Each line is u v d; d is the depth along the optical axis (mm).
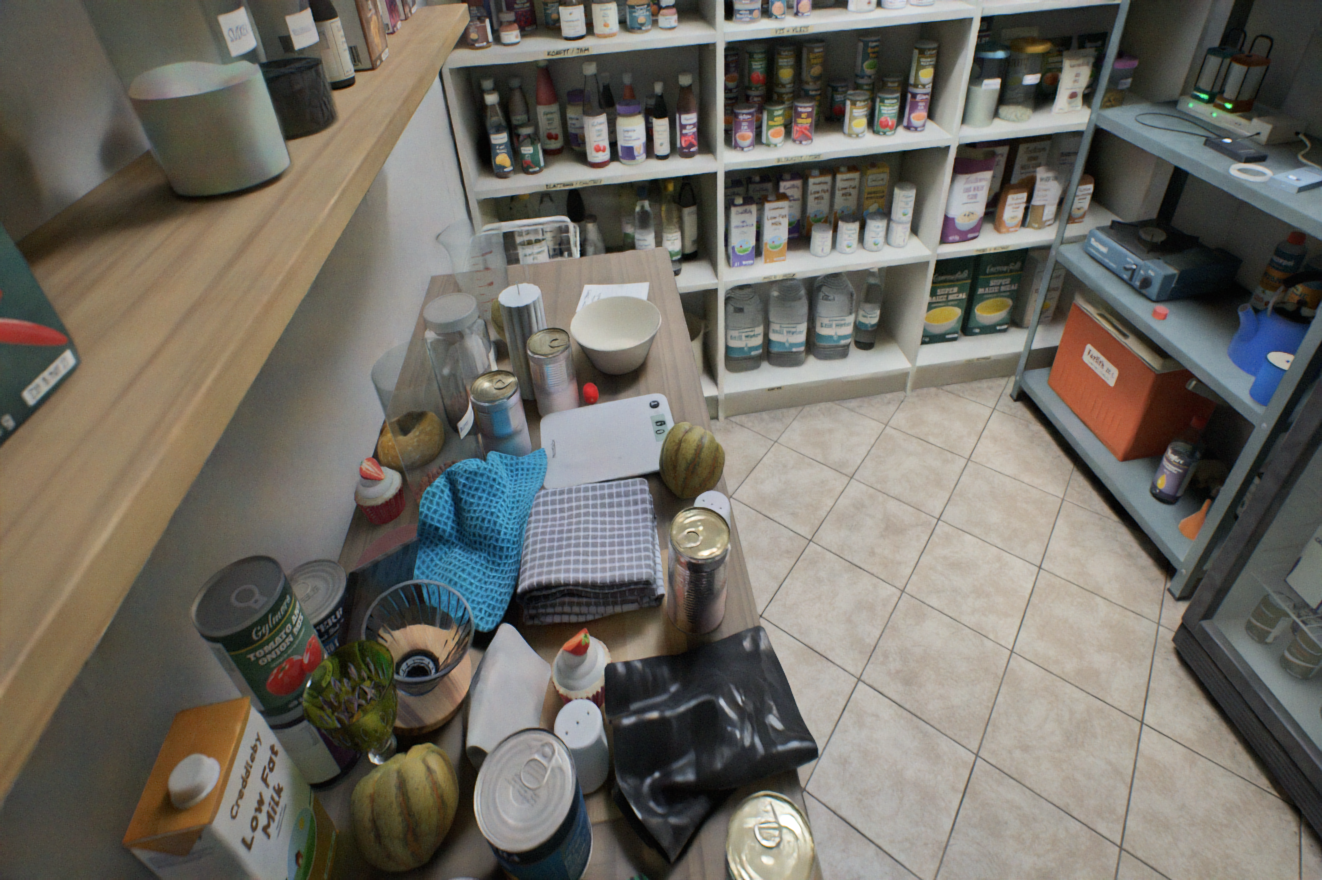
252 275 407
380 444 1001
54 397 321
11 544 250
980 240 2366
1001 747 1617
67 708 472
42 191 495
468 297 1011
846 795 1555
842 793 1559
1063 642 1814
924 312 2443
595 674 684
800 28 1865
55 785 457
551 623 788
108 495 267
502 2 1949
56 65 519
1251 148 1680
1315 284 1723
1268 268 1830
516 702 663
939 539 2098
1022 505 2185
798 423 2550
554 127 2119
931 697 1719
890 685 1749
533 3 1959
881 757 1615
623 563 769
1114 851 1442
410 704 694
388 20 948
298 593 702
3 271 300
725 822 626
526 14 1946
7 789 204
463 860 614
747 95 2170
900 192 2256
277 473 783
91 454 287
